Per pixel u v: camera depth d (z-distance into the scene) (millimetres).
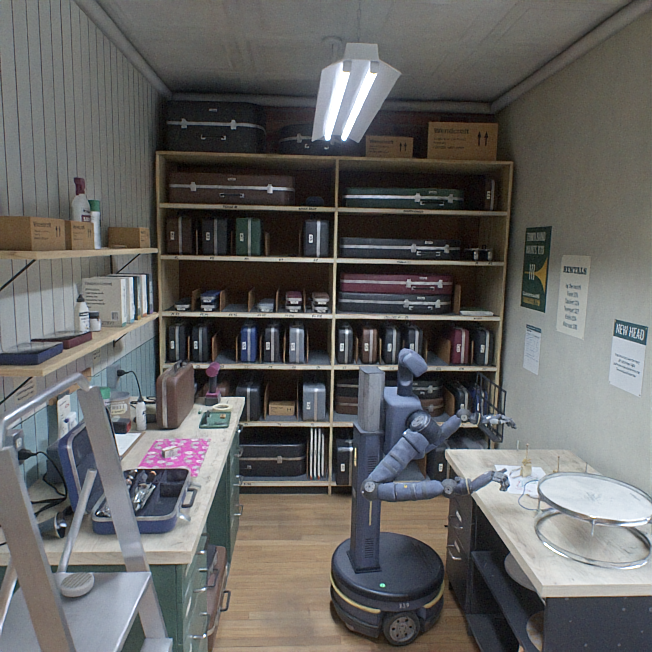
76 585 1326
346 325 3878
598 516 1757
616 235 2495
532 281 3375
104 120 2685
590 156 2726
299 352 3706
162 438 2463
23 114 1895
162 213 3582
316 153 3565
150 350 3594
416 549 2693
